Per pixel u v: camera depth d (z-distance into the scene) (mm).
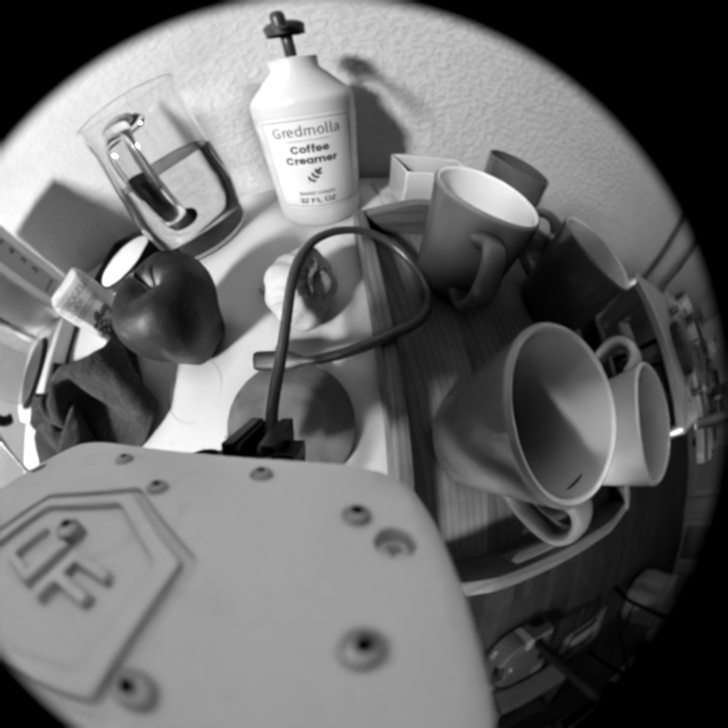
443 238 119
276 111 91
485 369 88
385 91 110
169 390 192
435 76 71
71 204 156
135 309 108
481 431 80
